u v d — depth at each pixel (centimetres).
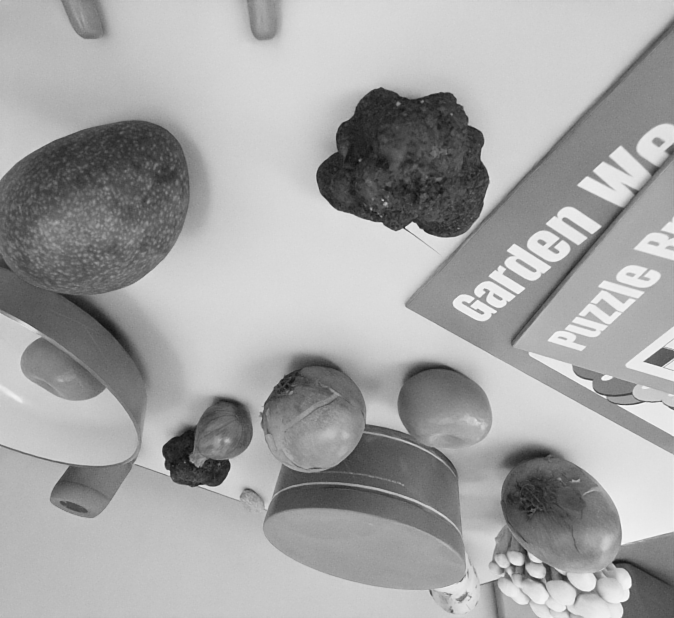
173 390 34.8
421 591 53.4
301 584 49.0
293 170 19.0
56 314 23.4
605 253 17.8
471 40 14.3
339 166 15.8
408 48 14.8
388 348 25.8
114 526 46.6
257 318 26.4
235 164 19.4
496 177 17.3
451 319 22.7
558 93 14.9
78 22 15.4
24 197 14.8
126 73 17.5
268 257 22.8
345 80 16.0
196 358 30.9
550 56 14.2
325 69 15.8
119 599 42.4
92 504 38.0
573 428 27.6
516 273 19.9
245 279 24.3
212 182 20.3
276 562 49.8
